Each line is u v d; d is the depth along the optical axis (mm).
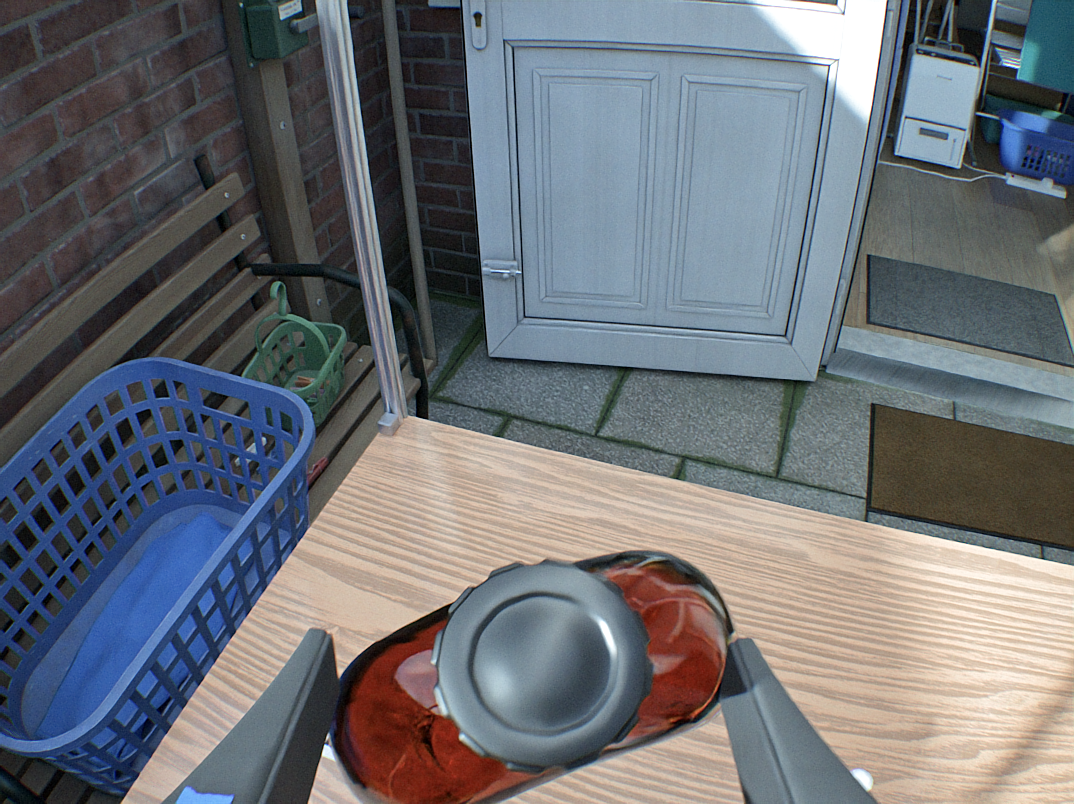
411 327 1431
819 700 645
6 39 965
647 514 820
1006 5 3008
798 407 2052
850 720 627
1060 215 2924
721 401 2080
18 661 1010
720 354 2084
